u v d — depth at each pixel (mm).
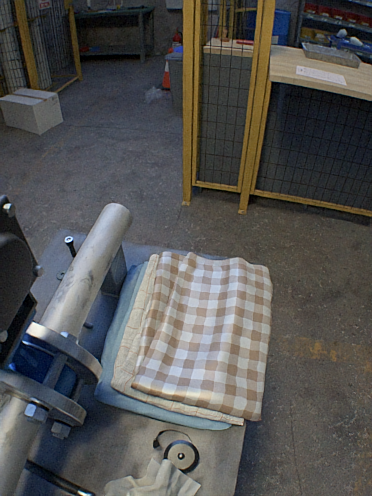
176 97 2876
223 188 1880
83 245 526
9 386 314
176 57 2592
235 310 566
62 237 749
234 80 1480
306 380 1225
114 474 408
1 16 2483
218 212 1935
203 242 1764
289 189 1784
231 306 574
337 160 1653
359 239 1790
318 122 1528
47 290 642
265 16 1137
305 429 1082
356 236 1808
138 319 572
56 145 2535
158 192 2066
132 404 468
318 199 1872
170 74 2705
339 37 2620
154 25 4235
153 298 582
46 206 1980
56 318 424
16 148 2540
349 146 1572
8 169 2308
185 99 1516
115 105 3089
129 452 433
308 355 1303
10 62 2877
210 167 1897
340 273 1614
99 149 2460
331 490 905
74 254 701
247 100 1543
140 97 3230
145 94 3292
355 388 1182
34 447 425
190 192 1942
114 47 4382
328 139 1509
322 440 1045
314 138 1599
